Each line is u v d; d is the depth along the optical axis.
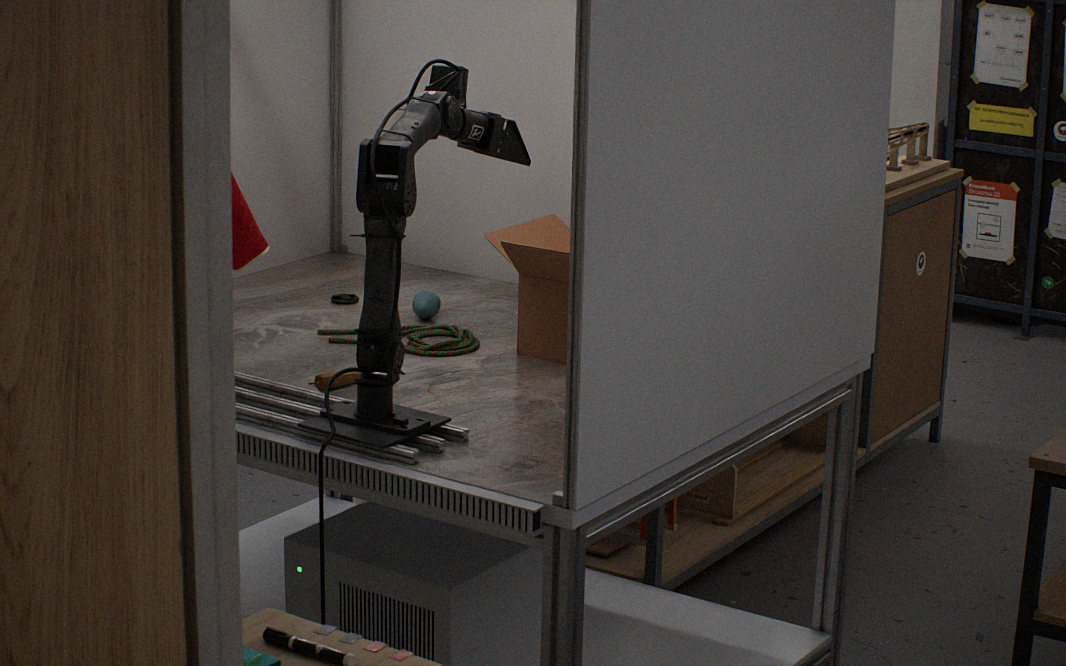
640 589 4.127
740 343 3.272
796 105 3.300
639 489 3.073
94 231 1.532
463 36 4.194
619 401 2.956
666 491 3.180
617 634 3.898
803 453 5.316
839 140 3.474
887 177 5.366
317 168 4.435
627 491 3.040
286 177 4.348
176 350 1.701
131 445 1.610
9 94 1.433
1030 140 6.920
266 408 3.349
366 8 4.334
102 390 1.571
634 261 2.920
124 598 1.634
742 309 3.256
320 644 2.277
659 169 2.936
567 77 4.062
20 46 1.432
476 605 3.494
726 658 3.792
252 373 3.559
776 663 3.770
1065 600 3.596
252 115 4.214
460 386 3.508
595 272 2.830
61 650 1.581
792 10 3.227
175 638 1.696
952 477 5.553
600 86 2.753
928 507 5.308
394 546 3.603
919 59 7.075
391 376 3.172
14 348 1.484
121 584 1.628
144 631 1.662
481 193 4.259
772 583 4.771
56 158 1.484
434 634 3.462
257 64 4.197
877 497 5.383
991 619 4.557
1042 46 6.811
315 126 4.402
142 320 1.595
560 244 3.830
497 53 4.152
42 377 1.514
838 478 3.823
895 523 5.185
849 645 4.413
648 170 2.909
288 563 3.640
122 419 1.596
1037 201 6.936
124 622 1.639
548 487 3.001
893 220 5.259
